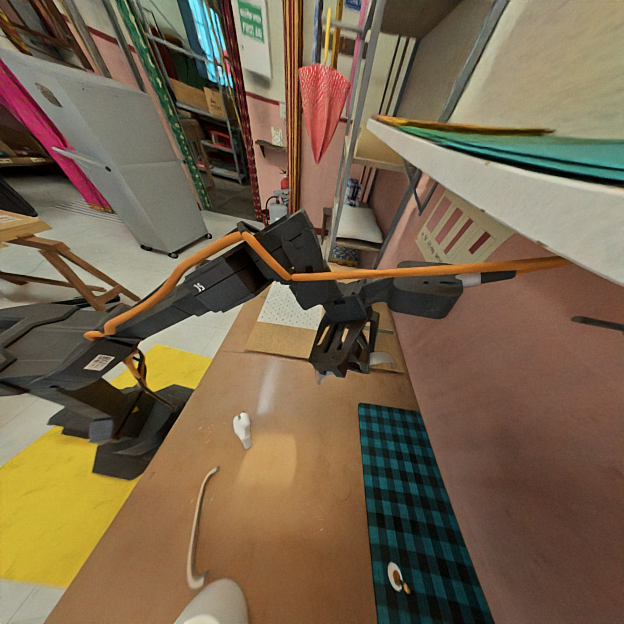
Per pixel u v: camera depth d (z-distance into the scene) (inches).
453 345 18.66
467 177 5.18
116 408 14.91
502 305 14.91
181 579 13.26
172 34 183.61
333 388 22.21
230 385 20.87
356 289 6.89
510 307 14.37
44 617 29.49
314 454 17.76
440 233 23.53
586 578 10.79
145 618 12.57
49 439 19.41
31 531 16.29
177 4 174.85
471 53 24.10
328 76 43.82
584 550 10.77
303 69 47.03
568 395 11.25
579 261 2.86
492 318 15.44
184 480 15.78
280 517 15.08
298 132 78.57
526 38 19.16
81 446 19.17
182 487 15.54
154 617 12.59
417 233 29.11
